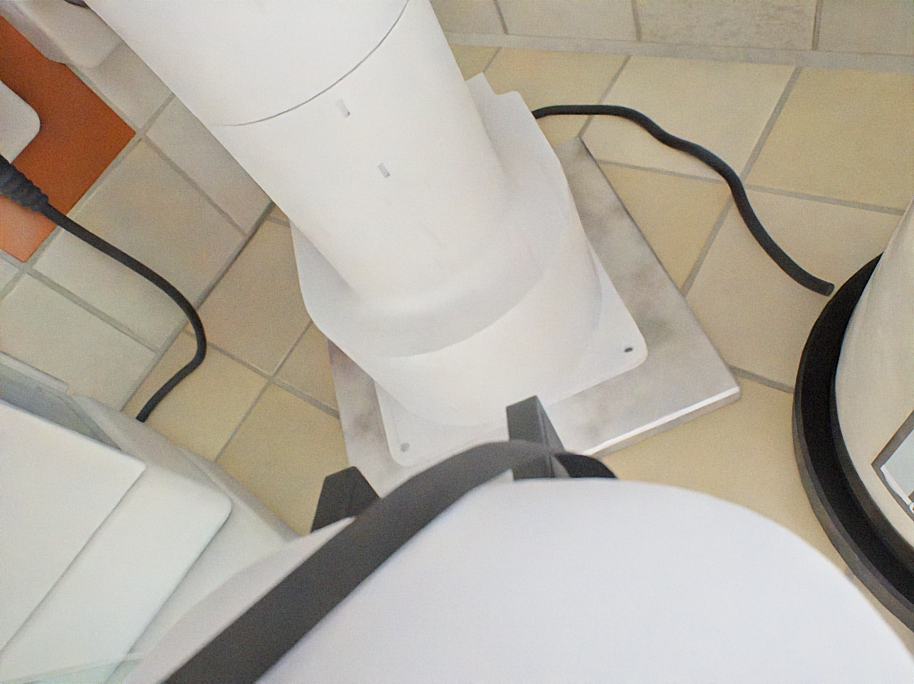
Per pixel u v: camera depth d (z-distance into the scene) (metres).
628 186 0.349
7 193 0.281
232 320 0.420
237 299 0.428
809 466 0.228
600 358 0.286
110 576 0.248
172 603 0.279
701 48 0.371
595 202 0.337
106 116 0.353
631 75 0.390
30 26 0.294
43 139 0.333
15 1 0.277
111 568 0.247
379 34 0.166
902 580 0.204
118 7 0.145
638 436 0.272
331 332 0.260
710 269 0.306
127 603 0.259
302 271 0.285
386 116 0.180
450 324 0.238
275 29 0.151
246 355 0.399
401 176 0.196
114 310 0.391
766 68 0.353
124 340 0.402
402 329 0.246
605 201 0.335
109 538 0.242
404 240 0.216
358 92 0.171
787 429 0.258
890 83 0.318
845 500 0.222
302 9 0.151
